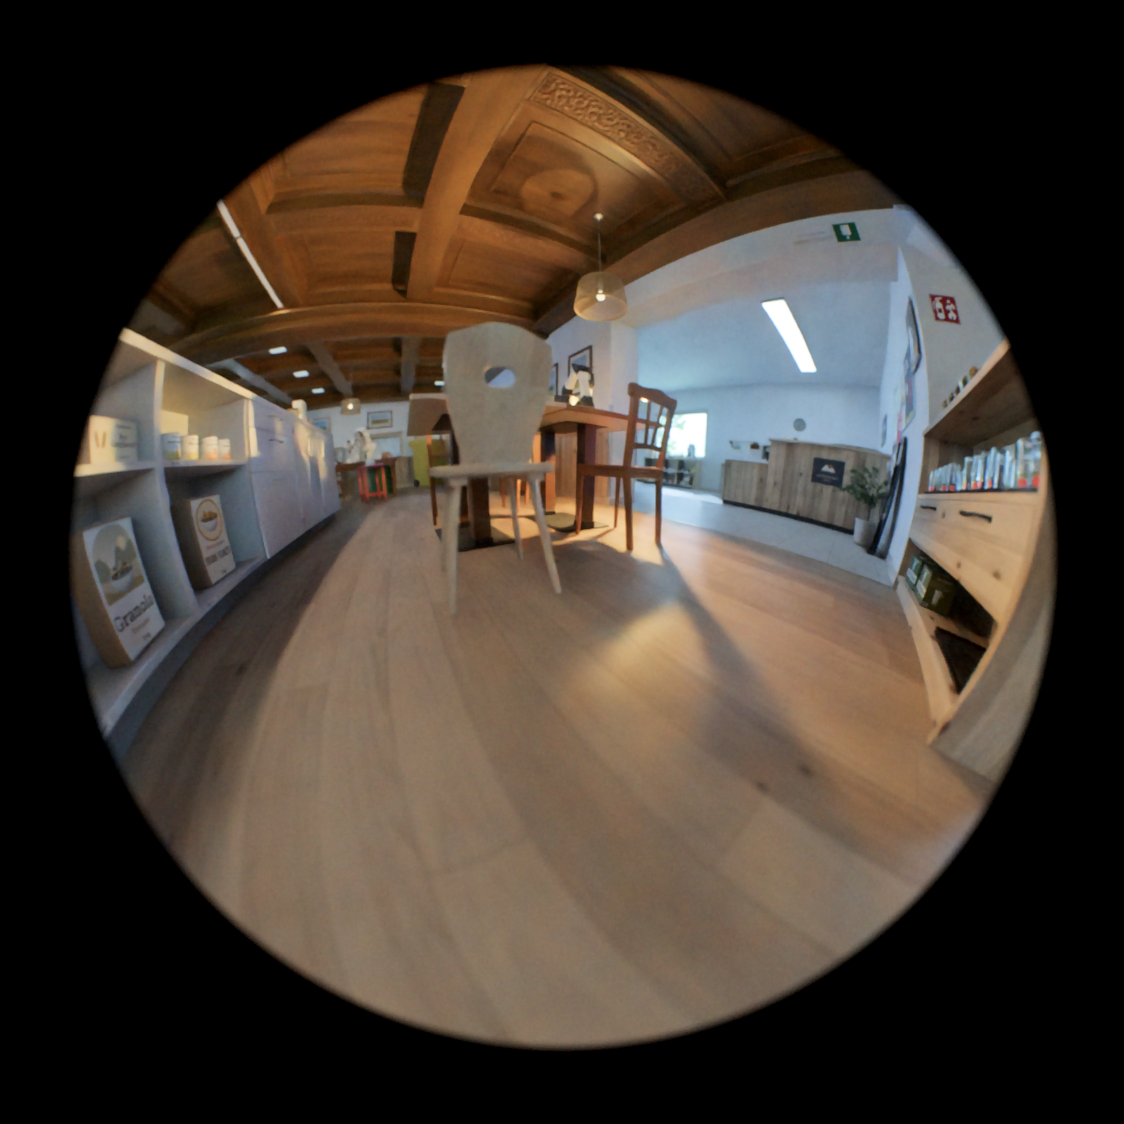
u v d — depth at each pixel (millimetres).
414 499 3770
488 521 1415
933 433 455
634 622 776
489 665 593
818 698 405
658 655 628
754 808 239
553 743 403
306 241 654
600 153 504
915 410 661
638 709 472
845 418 2955
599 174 703
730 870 162
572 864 207
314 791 222
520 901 155
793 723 367
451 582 764
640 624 765
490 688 524
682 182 592
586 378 1544
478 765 350
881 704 315
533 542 1551
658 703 483
